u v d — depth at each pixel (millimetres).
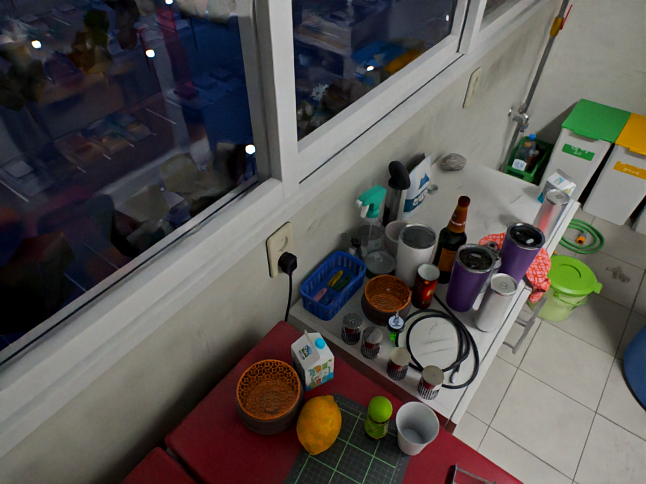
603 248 2341
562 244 2343
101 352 680
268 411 819
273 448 792
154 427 887
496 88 1822
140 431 854
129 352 727
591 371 1858
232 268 857
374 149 1138
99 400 721
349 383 877
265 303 1031
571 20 2366
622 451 1643
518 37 1745
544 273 1215
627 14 2218
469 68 1447
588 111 2406
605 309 2074
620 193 2351
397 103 1206
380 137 1125
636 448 1651
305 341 830
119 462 844
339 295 1172
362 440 801
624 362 1853
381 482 754
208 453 786
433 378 940
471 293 1074
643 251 2329
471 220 1381
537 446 1648
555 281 1884
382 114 1166
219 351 959
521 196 1462
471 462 780
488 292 1023
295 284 1116
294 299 1151
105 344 689
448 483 757
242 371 893
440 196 1458
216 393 861
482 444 1649
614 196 2379
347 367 901
